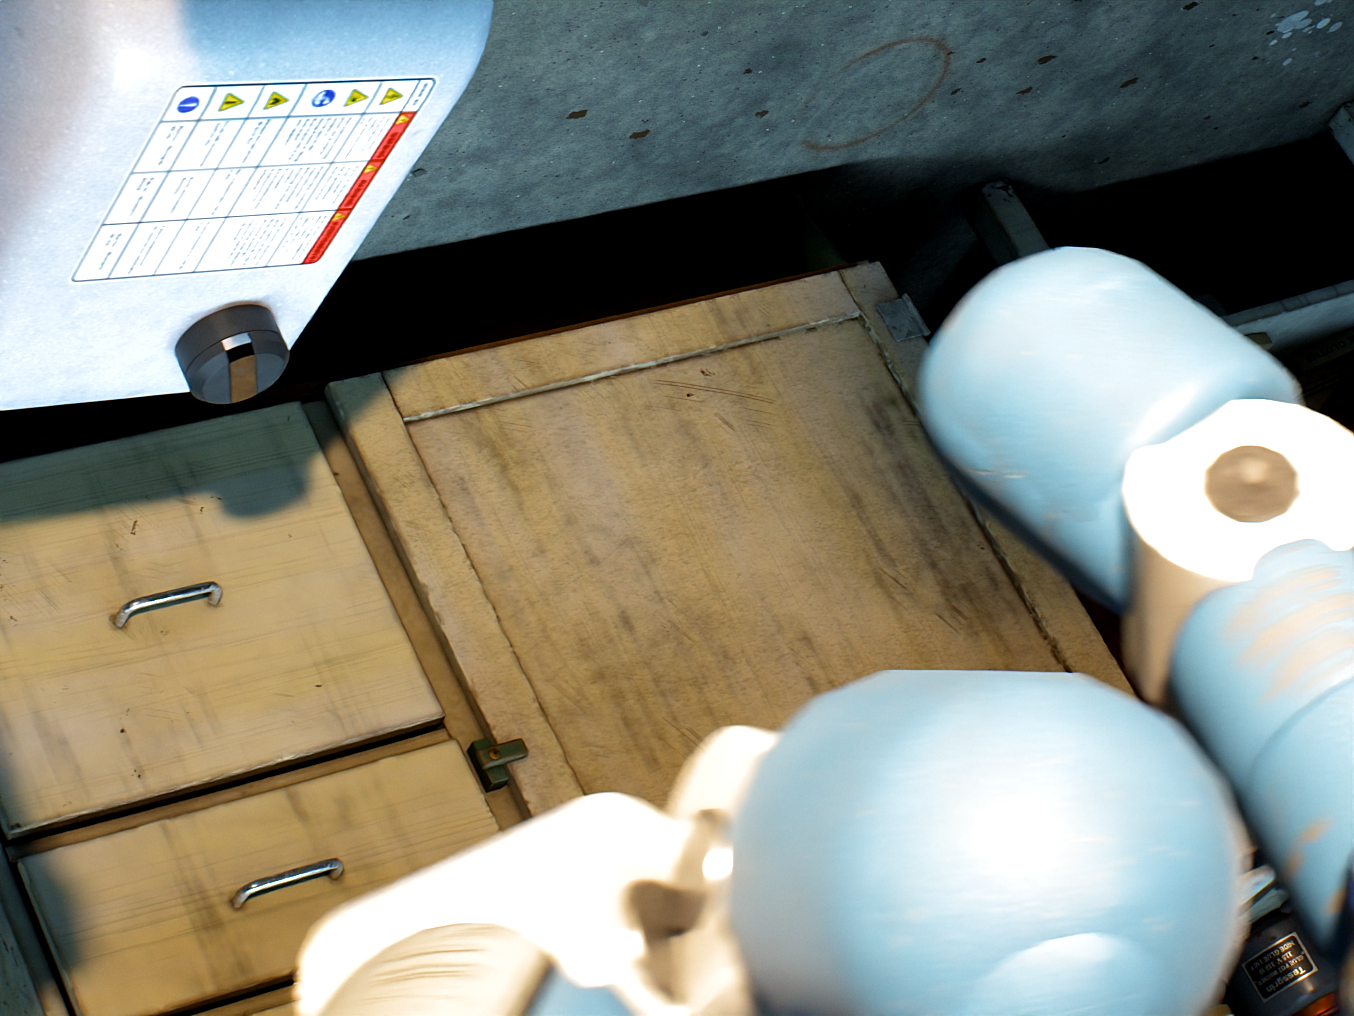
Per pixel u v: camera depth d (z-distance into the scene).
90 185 1.474
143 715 2.036
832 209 2.800
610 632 2.250
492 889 0.132
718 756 0.139
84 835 1.969
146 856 1.956
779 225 2.772
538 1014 0.123
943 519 2.457
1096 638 2.415
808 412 2.487
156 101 1.441
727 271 2.802
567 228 2.567
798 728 0.128
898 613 2.367
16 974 1.909
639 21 2.330
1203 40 2.898
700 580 2.318
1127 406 0.174
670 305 2.532
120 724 2.024
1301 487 0.167
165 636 2.090
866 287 2.608
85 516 2.137
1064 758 0.114
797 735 0.128
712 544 2.349
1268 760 0.155
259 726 2.066
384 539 2.248
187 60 1.434
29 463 2.151
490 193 2.447
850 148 2.708
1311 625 0.158
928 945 0.111
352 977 0.128
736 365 2.495
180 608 2.112
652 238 2.664
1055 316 0.181
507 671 2.181
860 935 0.113
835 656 2.313
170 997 1.885
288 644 2.126
